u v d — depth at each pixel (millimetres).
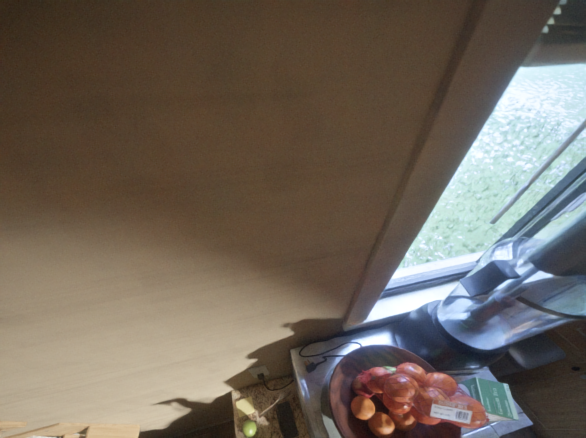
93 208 174
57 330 285
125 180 163
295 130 165
